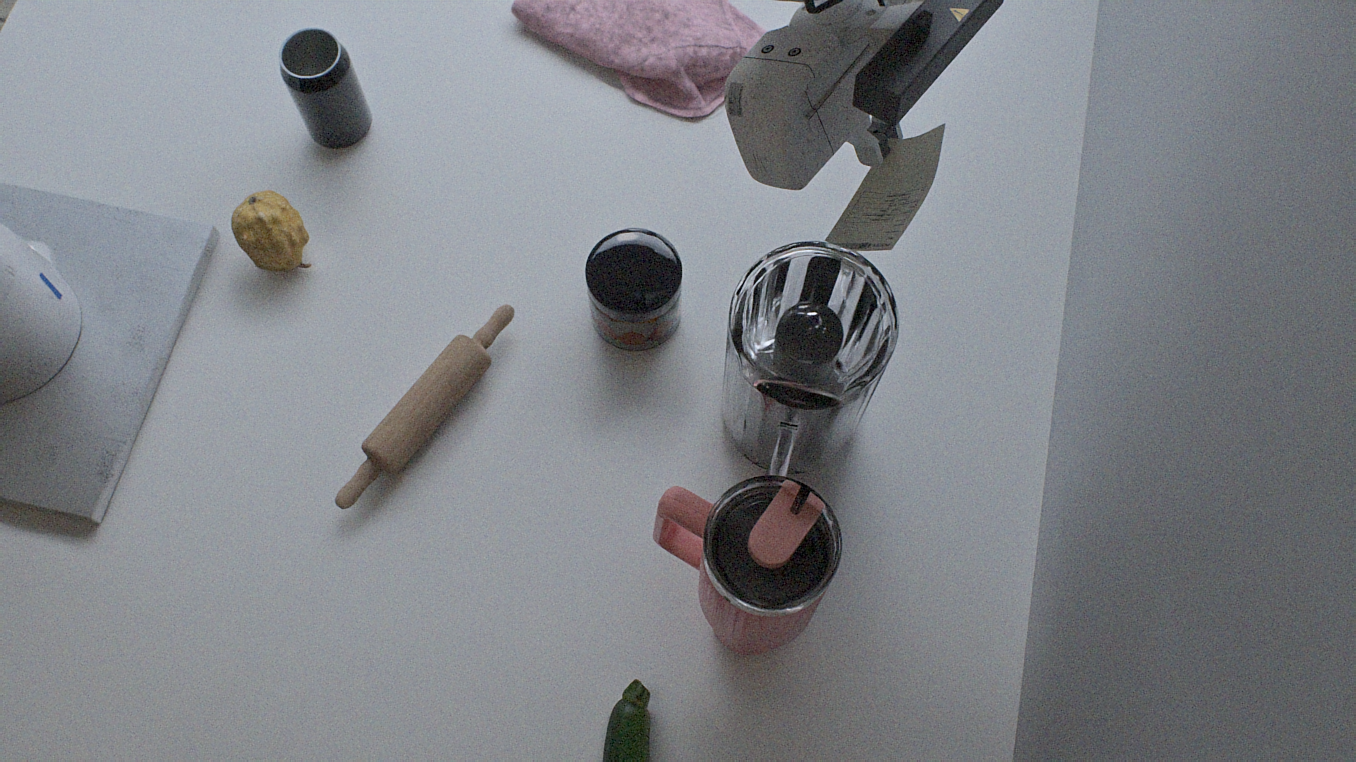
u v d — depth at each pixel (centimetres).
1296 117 67.6
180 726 101.2
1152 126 97.1
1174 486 74.8
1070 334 110.2
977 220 118.6
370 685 102.3
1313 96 65.8
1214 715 62.0
